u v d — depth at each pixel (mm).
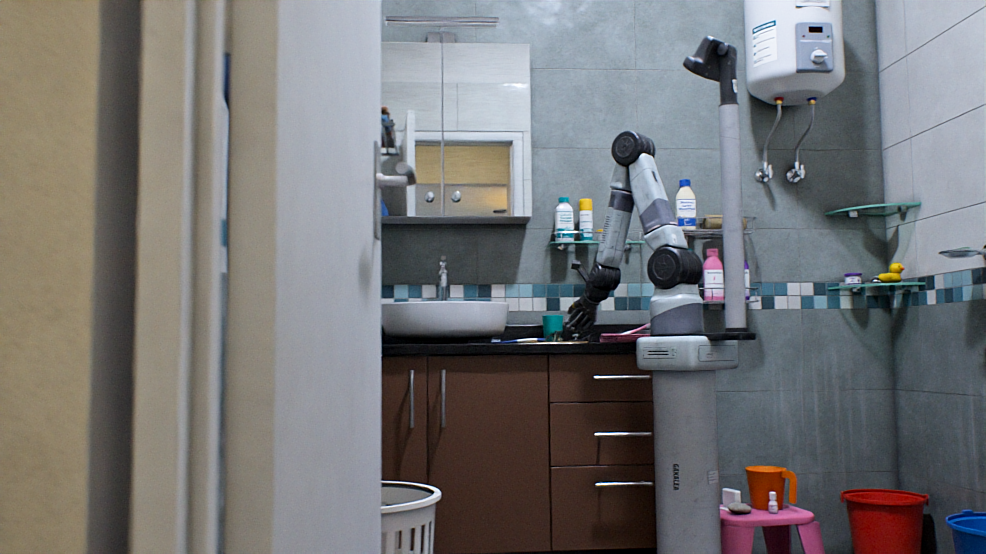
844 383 3175
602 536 2571
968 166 2740
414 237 3107
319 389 878
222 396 1536
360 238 1167
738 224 2243
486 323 2653
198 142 635
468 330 2633
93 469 588
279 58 725
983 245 2668
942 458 2888
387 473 2542
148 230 594
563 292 3129
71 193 592
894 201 3176
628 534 2577
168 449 583
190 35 620
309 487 825
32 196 590
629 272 3152
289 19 763
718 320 3161
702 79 3231
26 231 587
